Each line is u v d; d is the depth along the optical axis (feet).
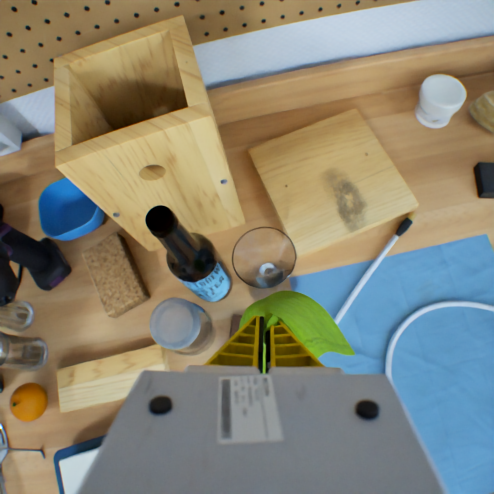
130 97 1.387
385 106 1.877
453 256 1.568
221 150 1.171
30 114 1.730
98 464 0.237
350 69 1.717
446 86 1.670
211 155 1.182
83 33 1.313
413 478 0.222
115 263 1.657
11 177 1.980
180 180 1.269
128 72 1.275
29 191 1.983
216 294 1.499
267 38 1.601
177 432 0.269
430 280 1.547
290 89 1.786
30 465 1.487
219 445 0.257
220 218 1.625
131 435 0.265
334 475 0.229
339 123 1.804
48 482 1.454
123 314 1.671
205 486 0.222
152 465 0.238
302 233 1.633
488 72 1.868
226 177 1.328
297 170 1.742
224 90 1.748
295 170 1.743
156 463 0.240
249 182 1.819
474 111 1.717
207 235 1.751
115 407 1.533
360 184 1.678
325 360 1.495
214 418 0.285
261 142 1.890
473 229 1.599
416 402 1.393
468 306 1.476
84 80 1.251
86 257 1.686
